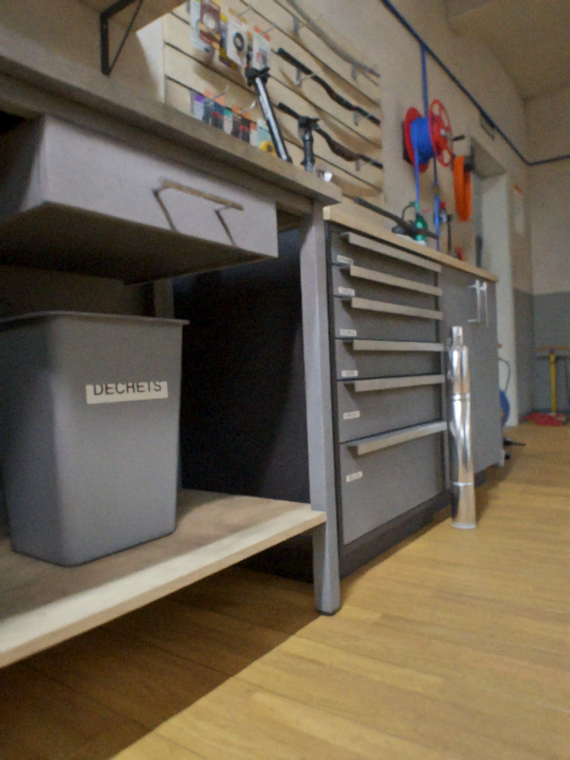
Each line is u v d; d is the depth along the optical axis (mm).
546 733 758
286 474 1366
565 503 2006
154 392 993
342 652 1014
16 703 884
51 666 999
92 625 701
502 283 4592
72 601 743
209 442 1517
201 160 889
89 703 878
